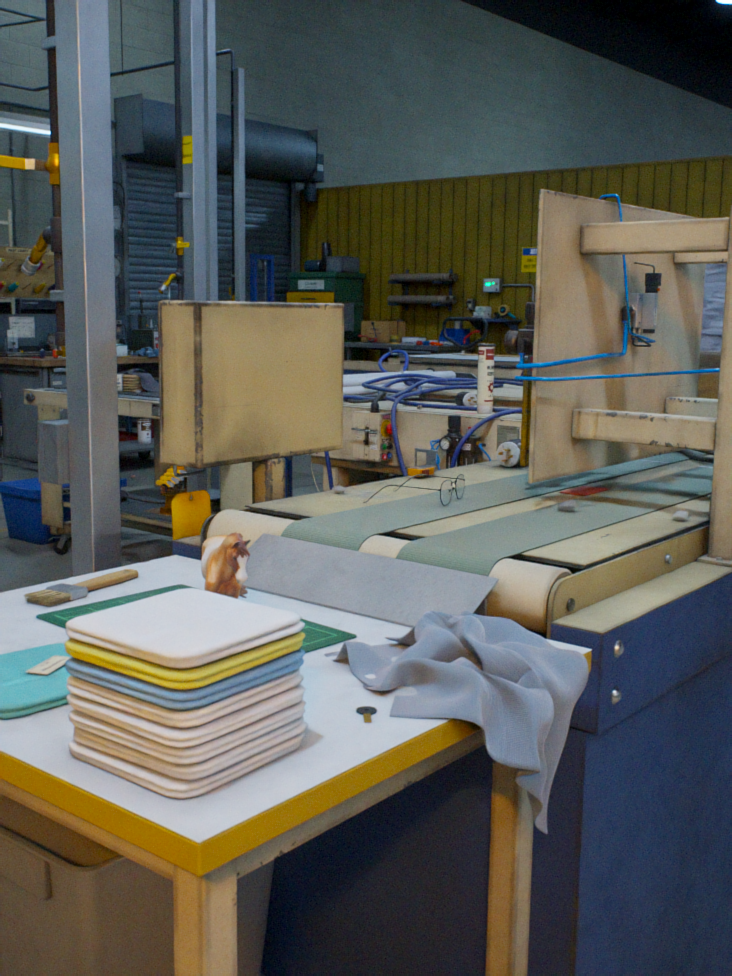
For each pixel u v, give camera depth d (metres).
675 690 1.579
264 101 12.525
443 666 1.140
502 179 11.366
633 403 2.045
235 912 0.939
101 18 1.699
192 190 4.099
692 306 2.205
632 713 1.433
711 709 1.704
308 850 1.712
